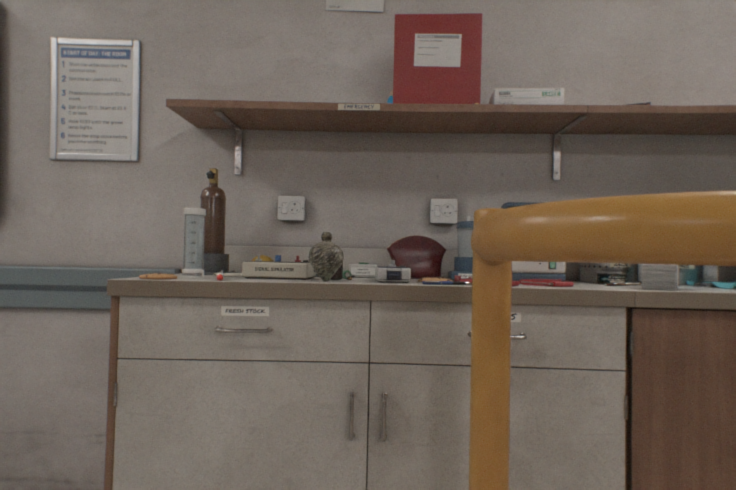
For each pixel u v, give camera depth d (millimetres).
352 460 1324
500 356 1053
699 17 1908
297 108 1644
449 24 1729
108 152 1936
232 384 1333
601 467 1312
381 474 1322
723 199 546
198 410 1334
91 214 1940
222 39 1941
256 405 1331
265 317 1335
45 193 1944
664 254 572
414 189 1918
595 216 610
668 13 1910
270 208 1927
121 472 1335
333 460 1325
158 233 1934
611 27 1913
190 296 1319
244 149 1933
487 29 1922
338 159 1925
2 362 1937
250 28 1940
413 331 1327
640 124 1757
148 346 1339
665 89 1906
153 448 1335
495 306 1054
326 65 1932
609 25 1914
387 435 1324
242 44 1939
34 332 1937
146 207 1936
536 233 671
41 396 1932
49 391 1932
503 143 1914
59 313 1936
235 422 1332
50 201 1944
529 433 1317
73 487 1924
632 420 1312
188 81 1941
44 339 1936
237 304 1337
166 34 1945
